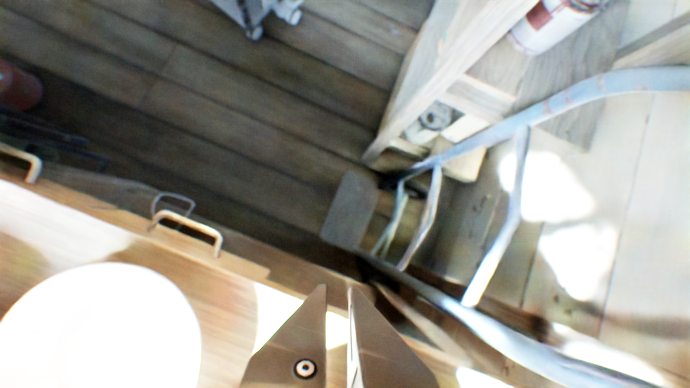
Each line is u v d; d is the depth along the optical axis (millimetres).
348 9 1396
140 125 1198
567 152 602
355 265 1229
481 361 733
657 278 460
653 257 477
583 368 225
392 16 1421
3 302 312
